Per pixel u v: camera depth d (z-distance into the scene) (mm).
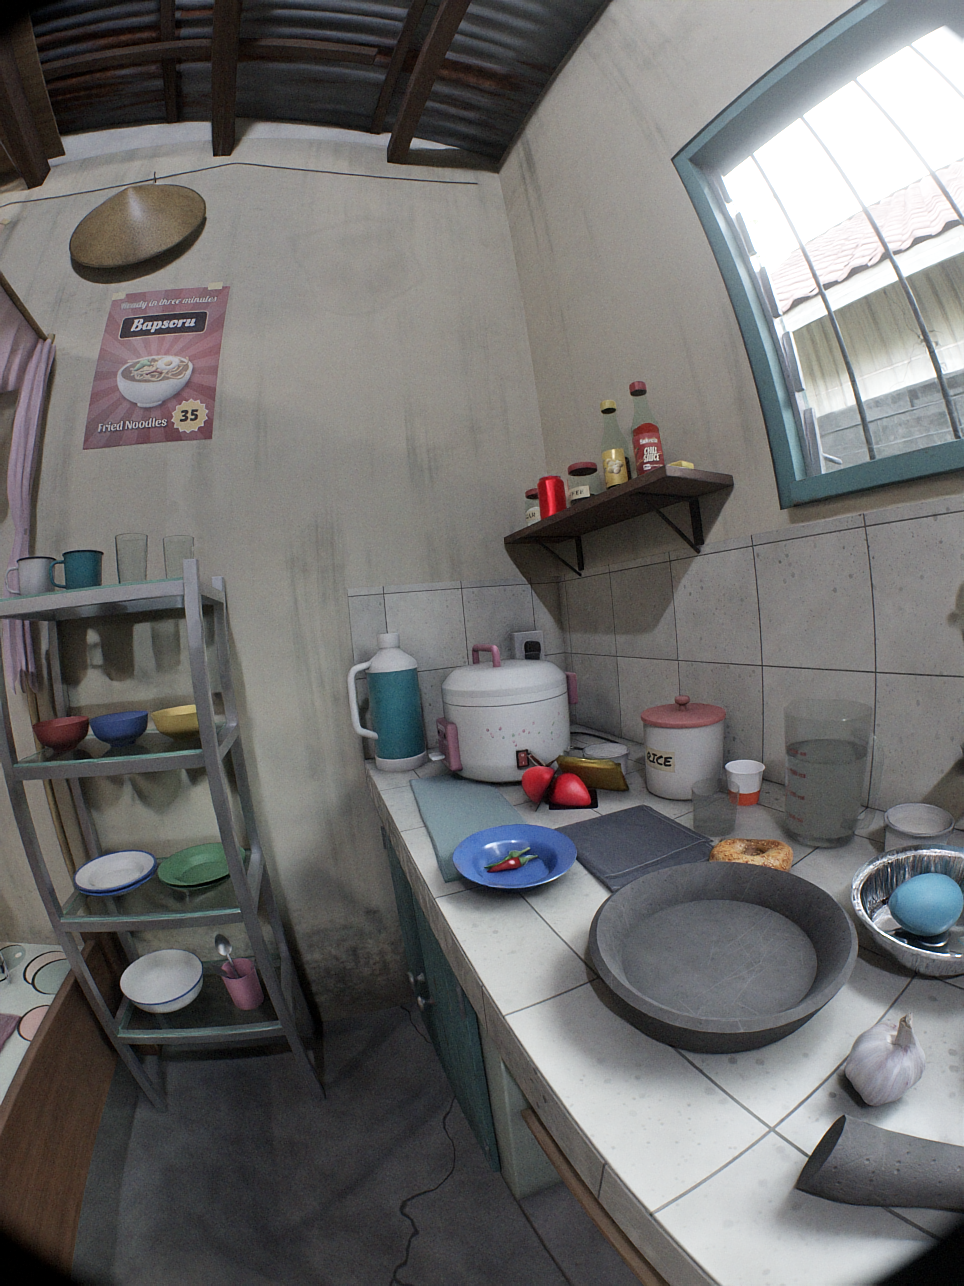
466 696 827
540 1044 261
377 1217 417
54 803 762
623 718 1047
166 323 892
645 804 676
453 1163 565
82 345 812
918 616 428
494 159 1243
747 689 710
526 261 1189
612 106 665
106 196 766
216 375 950
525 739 807
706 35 352
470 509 1185
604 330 935
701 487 705
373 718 992
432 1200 468
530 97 942
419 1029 994
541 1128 404
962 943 207
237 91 780
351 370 1073
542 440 1265
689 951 313
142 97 658
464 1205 455
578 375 1060
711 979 274
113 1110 529
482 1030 491
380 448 1102
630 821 617
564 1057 245
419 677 1128
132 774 884
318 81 820
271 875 992
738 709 731
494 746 809
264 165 940
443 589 1152
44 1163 202
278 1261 271
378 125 1036
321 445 1050
